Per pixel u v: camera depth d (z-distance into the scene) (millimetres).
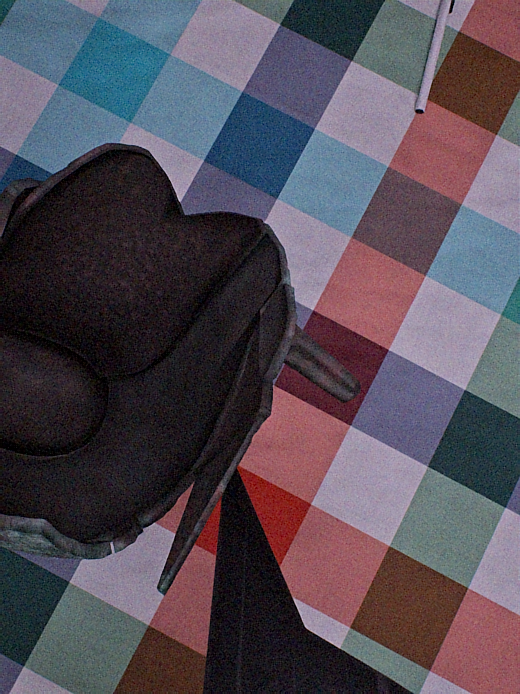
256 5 470
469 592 427
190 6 469
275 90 463
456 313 448
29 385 213
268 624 105
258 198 454
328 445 435
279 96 463
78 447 190
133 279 173
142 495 164
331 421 437
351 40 469
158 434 177
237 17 469
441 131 463
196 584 422
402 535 430
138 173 149
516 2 477
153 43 465
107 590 420
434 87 467
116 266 170
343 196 456
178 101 460
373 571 427
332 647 103
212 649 101
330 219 453
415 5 474
